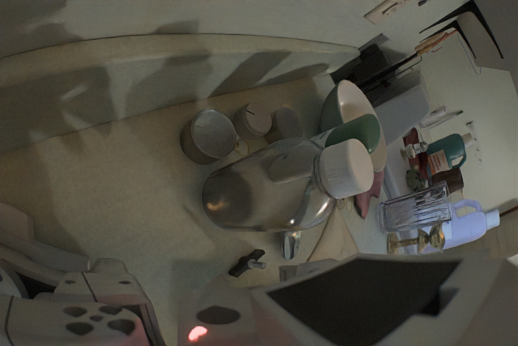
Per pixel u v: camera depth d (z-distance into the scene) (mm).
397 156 576
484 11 391
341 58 352
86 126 132
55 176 105
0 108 53
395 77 1667
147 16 99
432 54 1893
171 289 124
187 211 165
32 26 53
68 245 91
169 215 154
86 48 83
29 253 57
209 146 176
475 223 351
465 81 1681
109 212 124
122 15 88
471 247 1454
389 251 338
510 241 962
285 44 206
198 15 122
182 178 175
